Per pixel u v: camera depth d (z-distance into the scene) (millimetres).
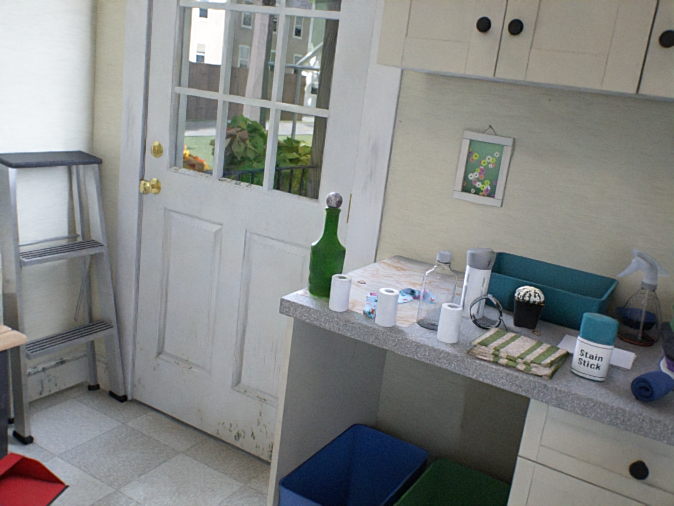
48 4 2387
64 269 2719
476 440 2044
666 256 1694
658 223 1691
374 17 1992
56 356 2788
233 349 2488
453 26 1558
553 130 1784
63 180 2615
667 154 1656
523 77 1488
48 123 2499
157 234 2593
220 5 2276
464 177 1921
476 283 1553
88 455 2403
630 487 1256
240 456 2518
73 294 2788
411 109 1979
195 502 2224
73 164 2477
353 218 2118
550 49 1458
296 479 1790
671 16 1325
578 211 1785
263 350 2419
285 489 1690
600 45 1406
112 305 2713
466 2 1533
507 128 1845
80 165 2667
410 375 2125
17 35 2315
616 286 1767
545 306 1608
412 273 1889
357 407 2052
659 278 1710
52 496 2160
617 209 1735
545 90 1778
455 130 1921
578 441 1300
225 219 2408
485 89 1858
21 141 2422
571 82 1439
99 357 2867
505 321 1587
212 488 2308
